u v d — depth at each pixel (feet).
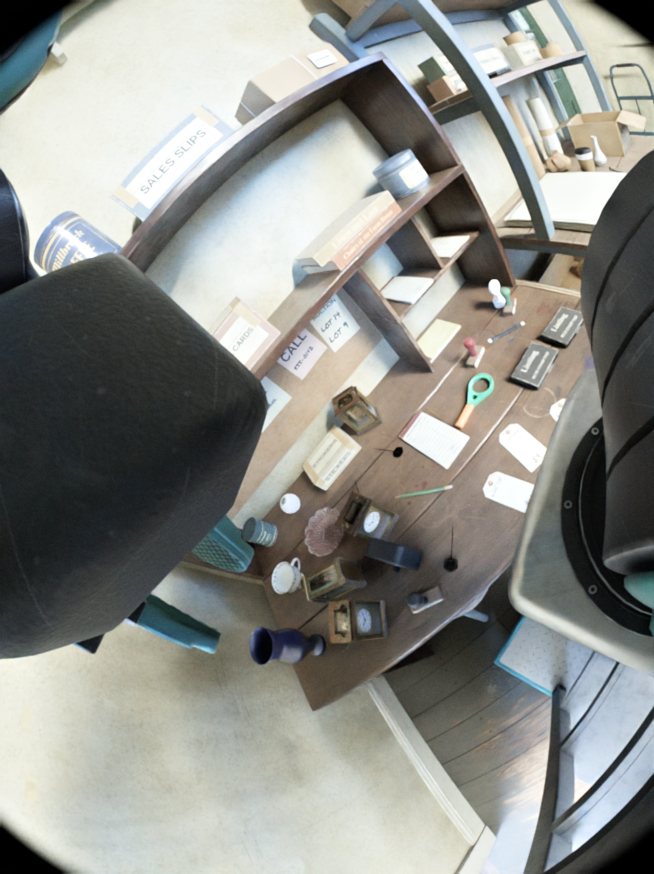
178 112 0.984
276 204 1.683
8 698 0.542
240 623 2.847
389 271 2.331
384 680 3.359
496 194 2.262
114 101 0.701
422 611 1.549
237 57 0.828
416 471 2.099
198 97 0.963
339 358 2.525
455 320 2.531
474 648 2.907
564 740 0.737
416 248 1.937
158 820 0.537
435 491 1.901
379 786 1.611
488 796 1.455
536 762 1.457
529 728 1.821
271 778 1.315
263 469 2.755
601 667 1.188
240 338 1.613
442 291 2.663
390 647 1.543
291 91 0.864
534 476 1.476
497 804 1.303
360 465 2.511
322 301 1.603
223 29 0.595
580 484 0.401
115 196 0.878
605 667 1.164
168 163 0.900
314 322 2.260
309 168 1.605
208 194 1.376
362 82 1.047
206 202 1.478
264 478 2.812
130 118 0.854
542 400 1.627
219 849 0.518
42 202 0.879
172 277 1.659
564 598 0.336
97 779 0.558
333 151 1.577
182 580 2.774
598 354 0.182
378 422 2.564
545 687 1.807
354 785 1.543
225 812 0.841
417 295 1.958
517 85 1.397
